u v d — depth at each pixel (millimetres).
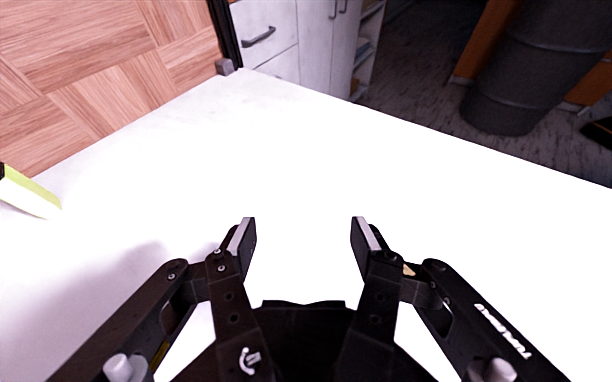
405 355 62
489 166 302
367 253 107
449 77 1926
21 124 311
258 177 316
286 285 226
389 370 51
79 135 366
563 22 1007
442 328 88
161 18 381
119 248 263
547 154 1340
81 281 242
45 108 322
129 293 231
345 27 1079
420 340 192
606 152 1321
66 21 300
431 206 271
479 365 65
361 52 1474
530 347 62
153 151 364
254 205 288
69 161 362
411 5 3110
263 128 383
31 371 196
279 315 74
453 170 302
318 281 227
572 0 959
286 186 303
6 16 262
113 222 286
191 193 306
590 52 1031
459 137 1474
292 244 252
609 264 219
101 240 271
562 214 254
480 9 2852
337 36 1061
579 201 262
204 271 100
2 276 251
